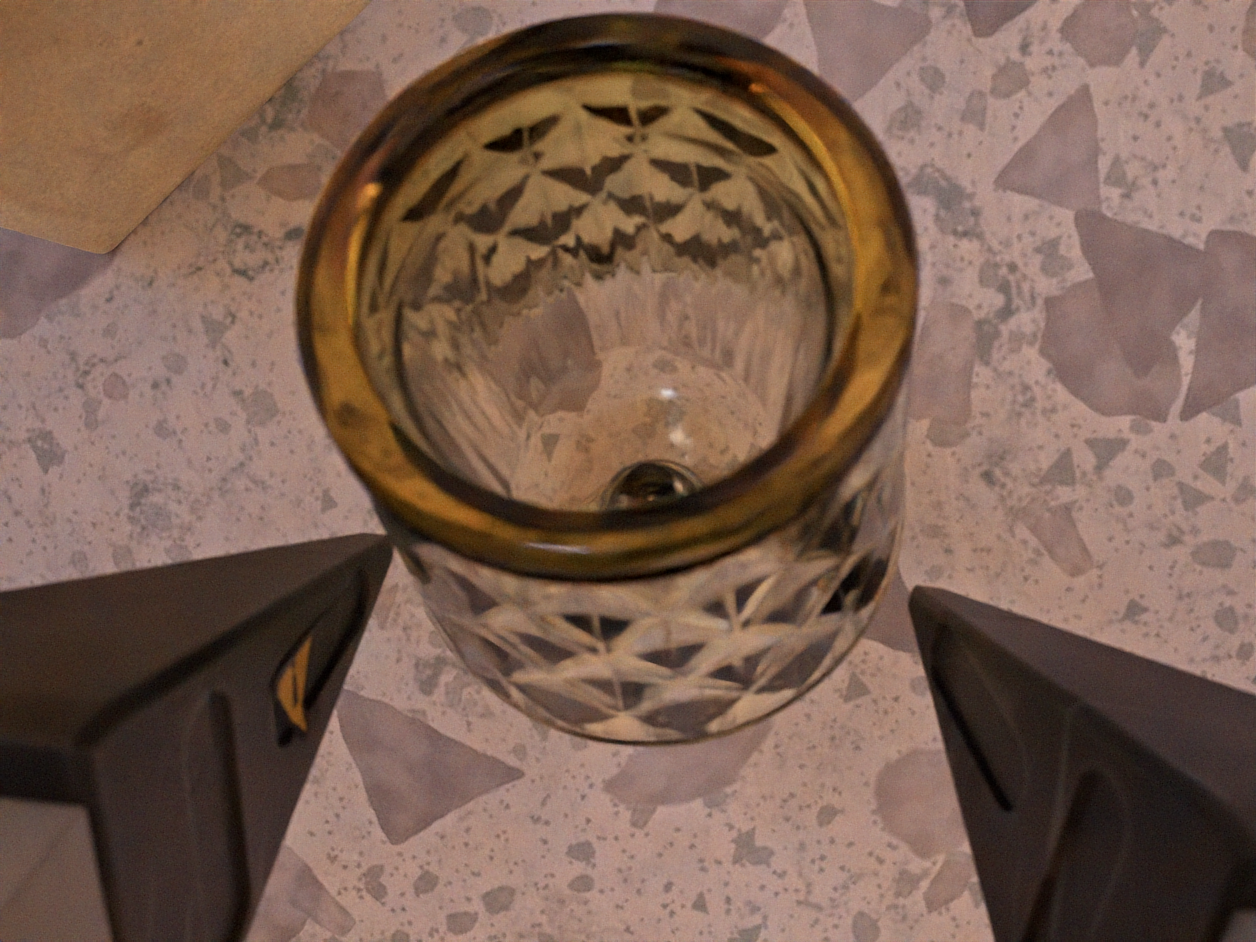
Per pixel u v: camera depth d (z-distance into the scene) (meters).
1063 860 0.067
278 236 0.245
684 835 0.245
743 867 0.244
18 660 0.054
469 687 0.248
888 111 0.228
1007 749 0.078
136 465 0.253
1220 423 0.225
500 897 0.251
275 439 0.249
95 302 0.251
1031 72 0.224
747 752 0.242
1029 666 0.076
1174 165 0.222
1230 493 0.226
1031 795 0.071
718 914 0.246
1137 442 0.227
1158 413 0.226
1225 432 0.225
